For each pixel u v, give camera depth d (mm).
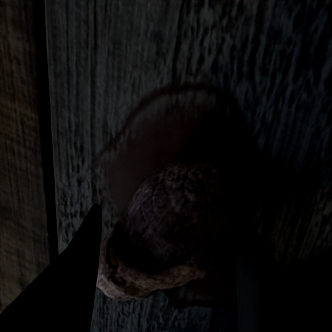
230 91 159
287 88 152
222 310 219
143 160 186
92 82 175
